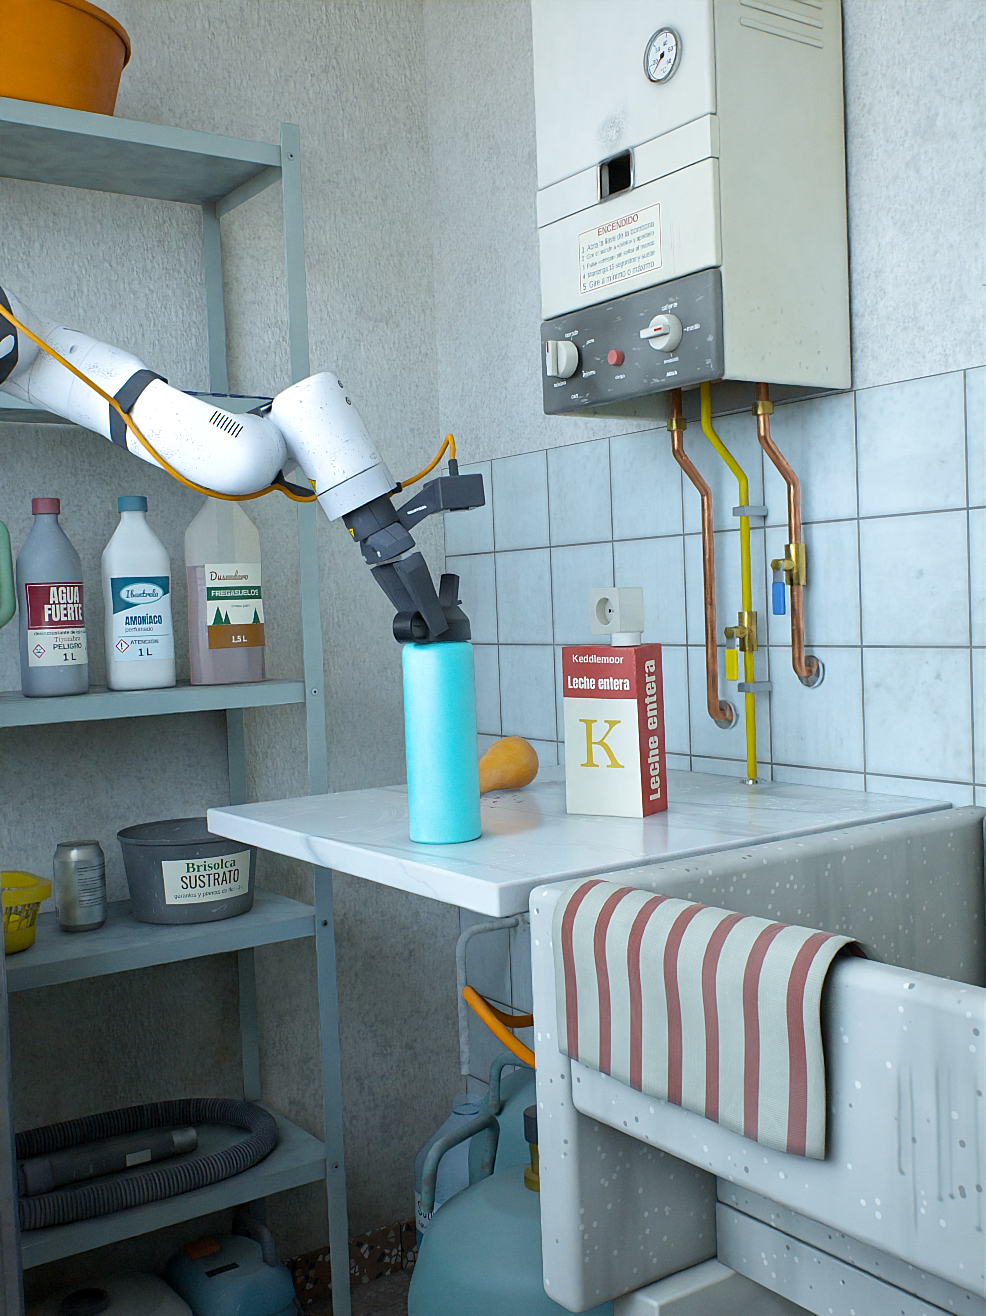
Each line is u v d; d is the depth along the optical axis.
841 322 1.562
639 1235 1.155
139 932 1.797
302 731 2.180
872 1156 0.847
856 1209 0.860
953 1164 0.797
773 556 1.704
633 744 1.465
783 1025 0.880
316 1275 2.195
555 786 1.738
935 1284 1.011
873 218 1.548
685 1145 0.991
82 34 1.654
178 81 2.046
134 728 2.022
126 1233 1.717
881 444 1.557
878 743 1.585
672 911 0.990
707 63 1.440
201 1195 1.774
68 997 1.971
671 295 1.498
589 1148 1.123
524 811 1.541
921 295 1.501
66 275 1.955
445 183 2.263
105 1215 1.723
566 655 1.502
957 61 1.446
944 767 1.511
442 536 2.326
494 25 2.125
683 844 1.299
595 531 1.991
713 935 0.944
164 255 2.037
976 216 1.438
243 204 2.109
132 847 1.836
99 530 1.987
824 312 1.545
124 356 1.318
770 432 1.697
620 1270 1.144
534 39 1.679
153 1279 1.905
